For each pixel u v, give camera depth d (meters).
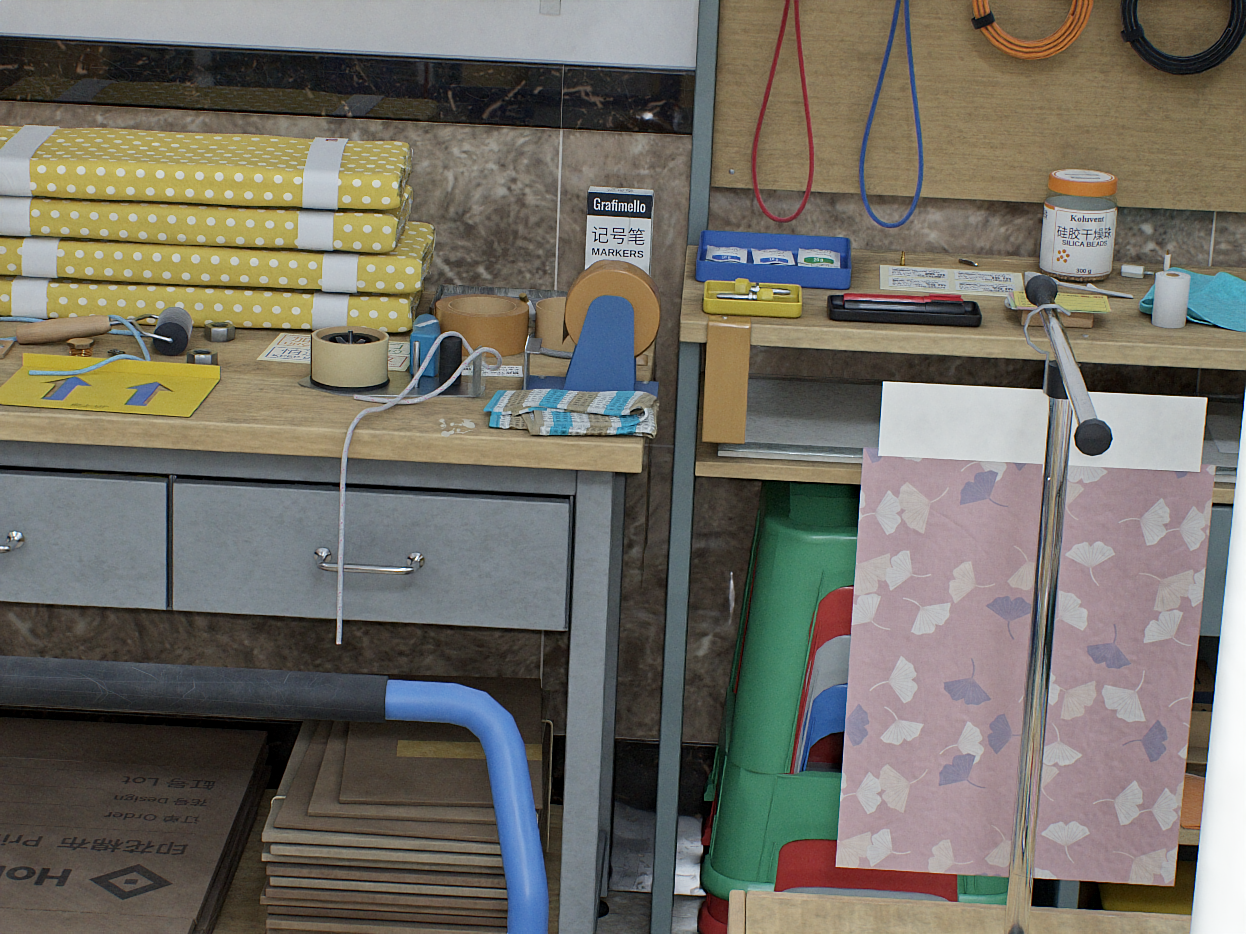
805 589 3.697
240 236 3.708
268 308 3.737
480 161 3.942
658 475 4.050
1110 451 2.106
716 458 3.633
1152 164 3.881
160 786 3.954
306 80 3.911
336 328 3.572
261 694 2.218
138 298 3.736
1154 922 2.292
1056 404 1.989
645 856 4.196
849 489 3.962
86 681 2.221
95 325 3.641
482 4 3.906
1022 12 3.834
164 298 3.735
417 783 3.680
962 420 2.104
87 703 2.228
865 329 3.558
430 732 3.830
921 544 2.131
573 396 3.461
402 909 3.594
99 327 3.641
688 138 3.923
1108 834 2.186
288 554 3.446
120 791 3.934
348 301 3.736
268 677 2.223
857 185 3.902
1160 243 3.938
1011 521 2.123
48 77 3.923
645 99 3.901
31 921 3.576
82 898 3.638
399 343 3.720
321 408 3.454
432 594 3.453
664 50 3.913
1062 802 2.180
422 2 3.908
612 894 4.206
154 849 3.774
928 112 3.873
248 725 4.165
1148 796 2.177
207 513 3.436
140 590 3.465
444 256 3.978
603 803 4.089
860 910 2.290
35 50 3.914
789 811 3.748
